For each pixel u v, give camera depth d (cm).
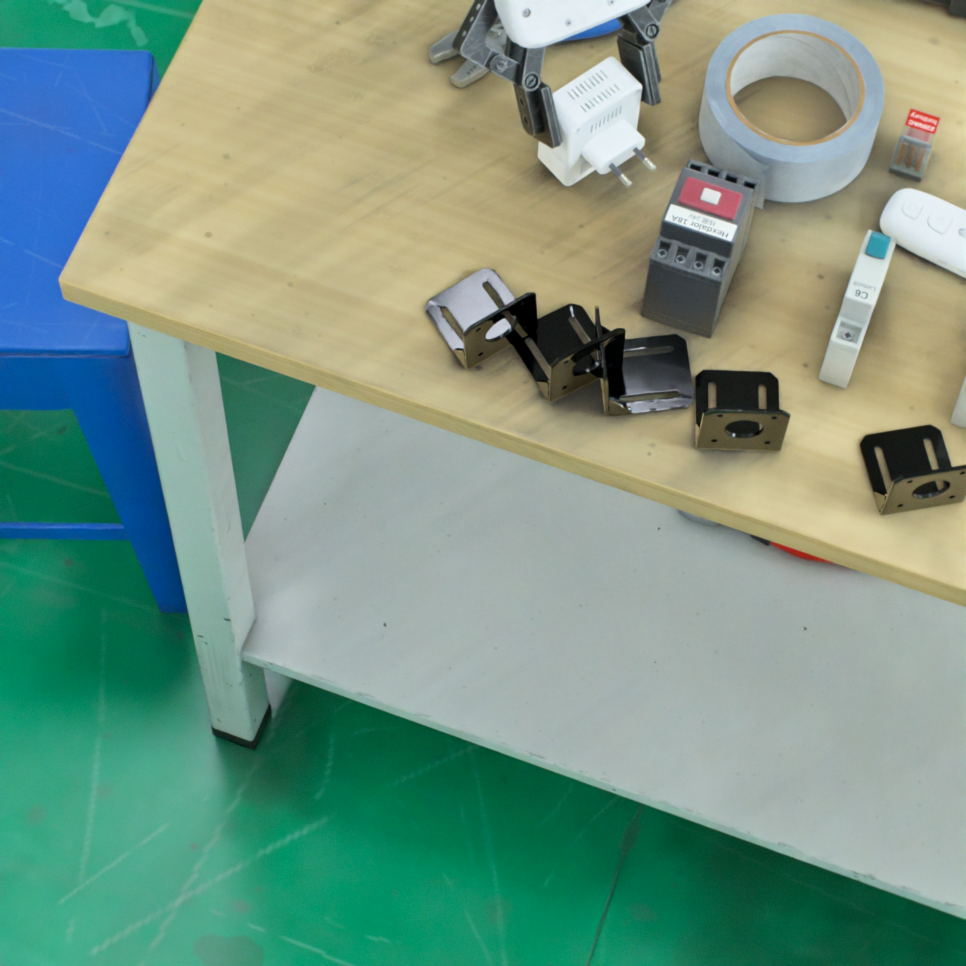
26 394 196.4
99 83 200.9
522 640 205.4
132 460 204.8
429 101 156.5
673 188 154.2
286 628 205.2
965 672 205.3
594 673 204.3
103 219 151.9
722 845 221.2
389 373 147.8
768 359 149.0
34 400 197.3
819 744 202.1
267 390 240.0
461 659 204.5
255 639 204.7
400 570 207.9
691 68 158.2
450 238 152.1
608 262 151.7
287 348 148.4
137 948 215.5
